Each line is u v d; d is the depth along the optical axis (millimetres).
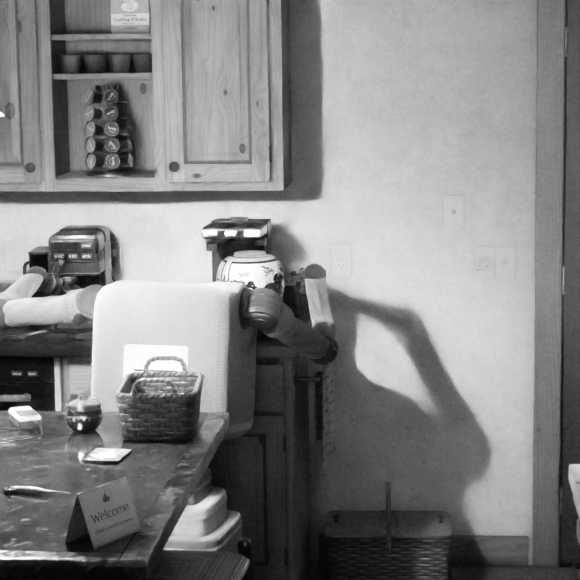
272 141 5254
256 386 5064
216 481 5122
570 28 5416
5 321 4827
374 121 5523
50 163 5333
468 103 5485
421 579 5411
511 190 5515
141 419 3734
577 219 5509
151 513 3165
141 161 5612
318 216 5590
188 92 5241
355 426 5689
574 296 5549
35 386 5126
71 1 5551
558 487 5635
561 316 5563
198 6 5192
